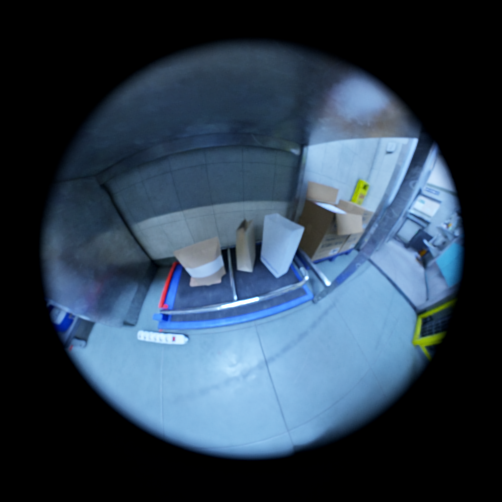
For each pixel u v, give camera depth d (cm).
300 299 38.2
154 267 65.5
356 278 61.5
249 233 39.7
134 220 41.2
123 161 18.1
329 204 65.2
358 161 45.2
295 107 11.3
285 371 25.5
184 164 34.7
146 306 43.0
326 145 38.3
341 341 30.7
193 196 47.2
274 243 39.7
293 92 6.9
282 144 34.9
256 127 24.3
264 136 31.3
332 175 53.9
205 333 39.0
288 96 8.2
